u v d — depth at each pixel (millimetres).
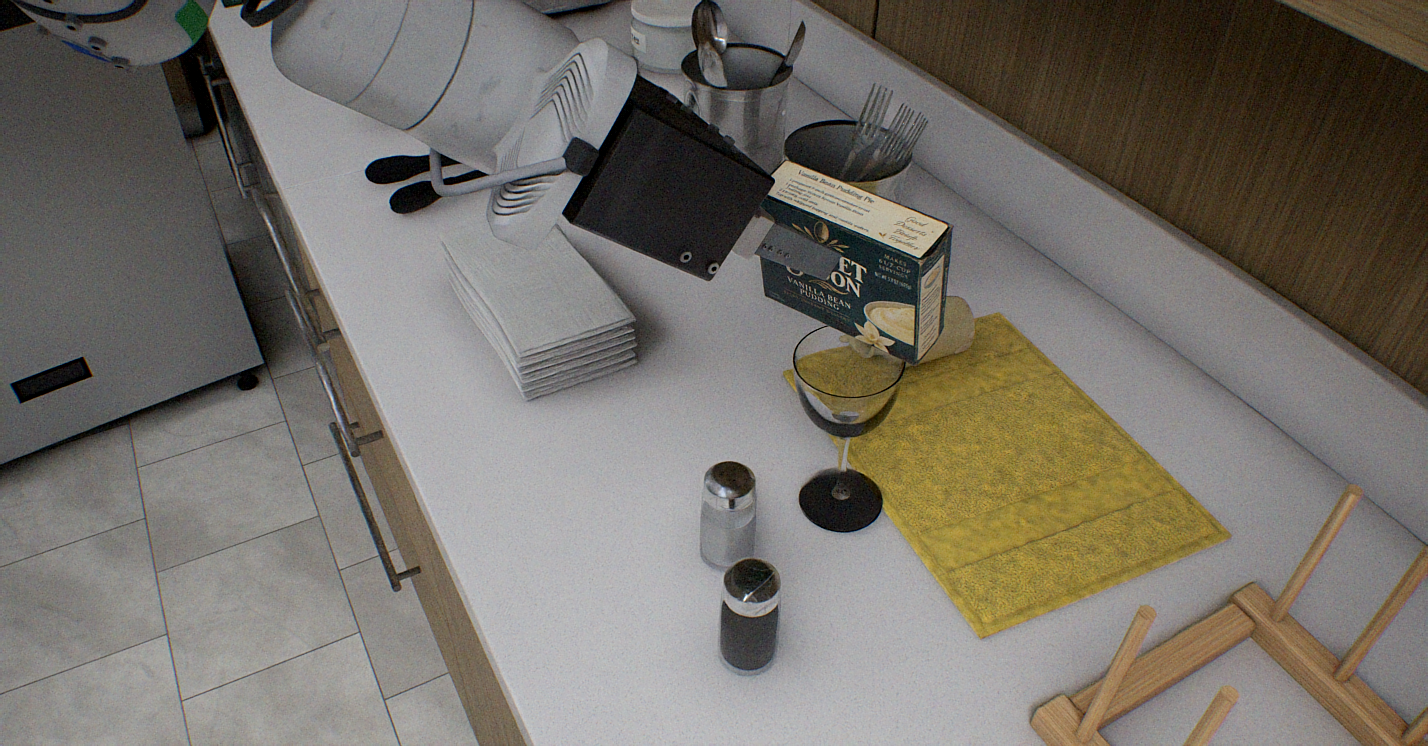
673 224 463
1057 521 763
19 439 1952
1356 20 399
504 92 415
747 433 836
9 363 1859
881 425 839
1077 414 851
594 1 1481
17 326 1831
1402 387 736
